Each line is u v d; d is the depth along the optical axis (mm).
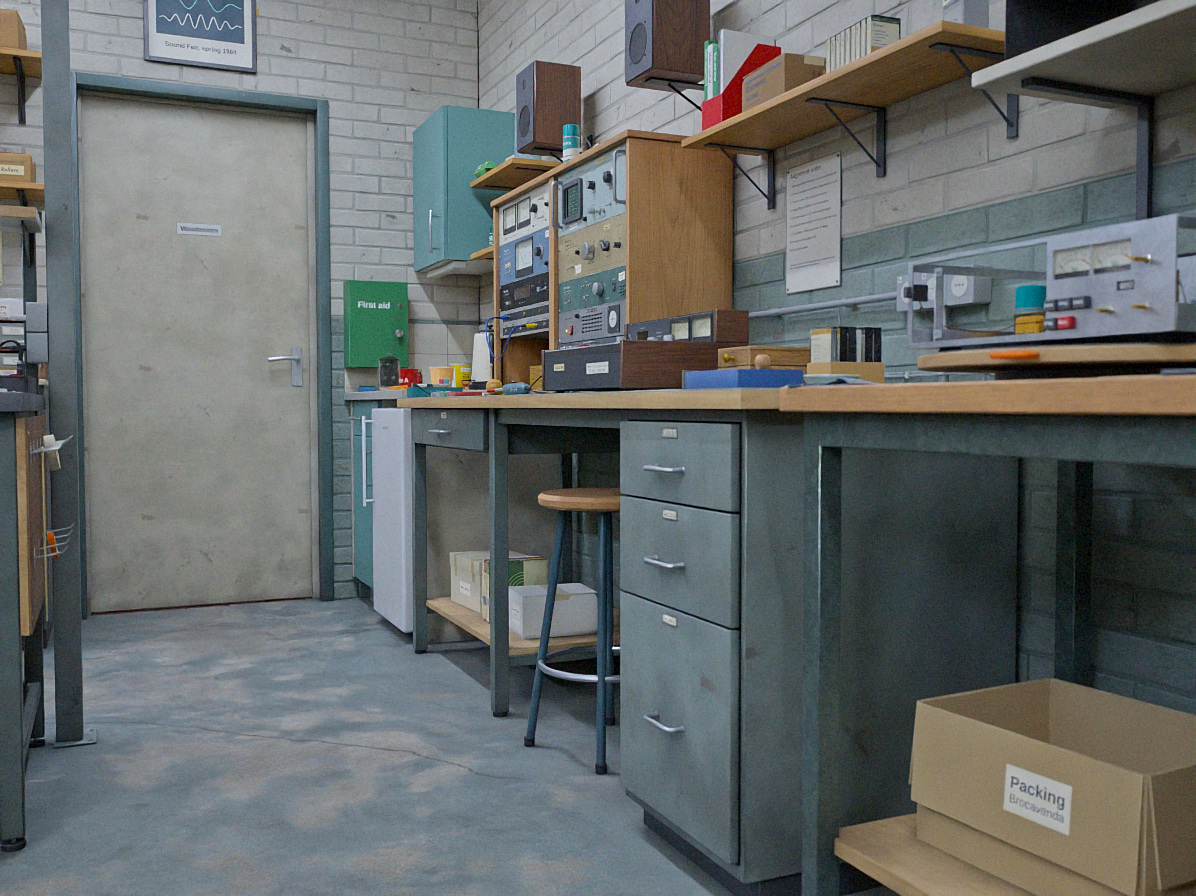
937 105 2157
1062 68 1564
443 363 4757
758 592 1720
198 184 4405
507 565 2860
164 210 4356
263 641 3800
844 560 1787
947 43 1887
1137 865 1251
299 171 4568
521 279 3476
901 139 2255
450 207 4261
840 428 1494
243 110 4446
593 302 2959
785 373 1711
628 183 2717
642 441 1991
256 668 3409
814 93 2188
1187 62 1537
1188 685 1676
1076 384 1094
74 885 1866
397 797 2283
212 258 4437
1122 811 1271
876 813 1833
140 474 4353
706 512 1782
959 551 1888
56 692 2635
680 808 1882
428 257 4457
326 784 2362
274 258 4538
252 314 4509
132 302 4319
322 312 4530
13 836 2008
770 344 2721
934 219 2175
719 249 2828
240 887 1857
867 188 2360
